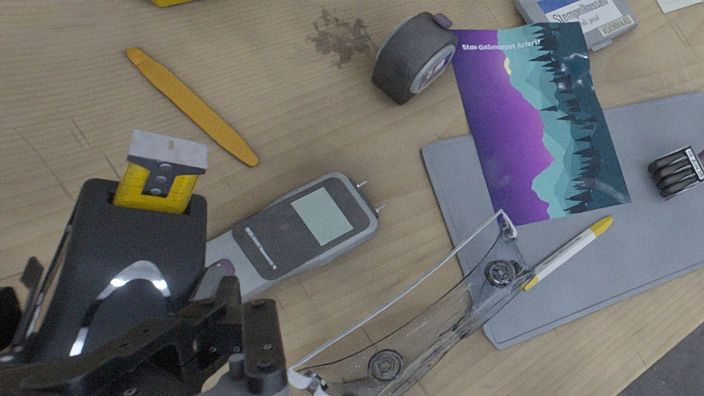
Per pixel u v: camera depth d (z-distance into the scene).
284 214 0.456
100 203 0.249
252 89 0.499
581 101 0.645
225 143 0.475
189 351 0.216
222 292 0.253
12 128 0.424
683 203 0.666
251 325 0.221
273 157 0.491
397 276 0.507
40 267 0.257
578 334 0.565
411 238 0.522
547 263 0.560
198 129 0.472
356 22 0.558
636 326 0.596
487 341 0.525
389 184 0.527
